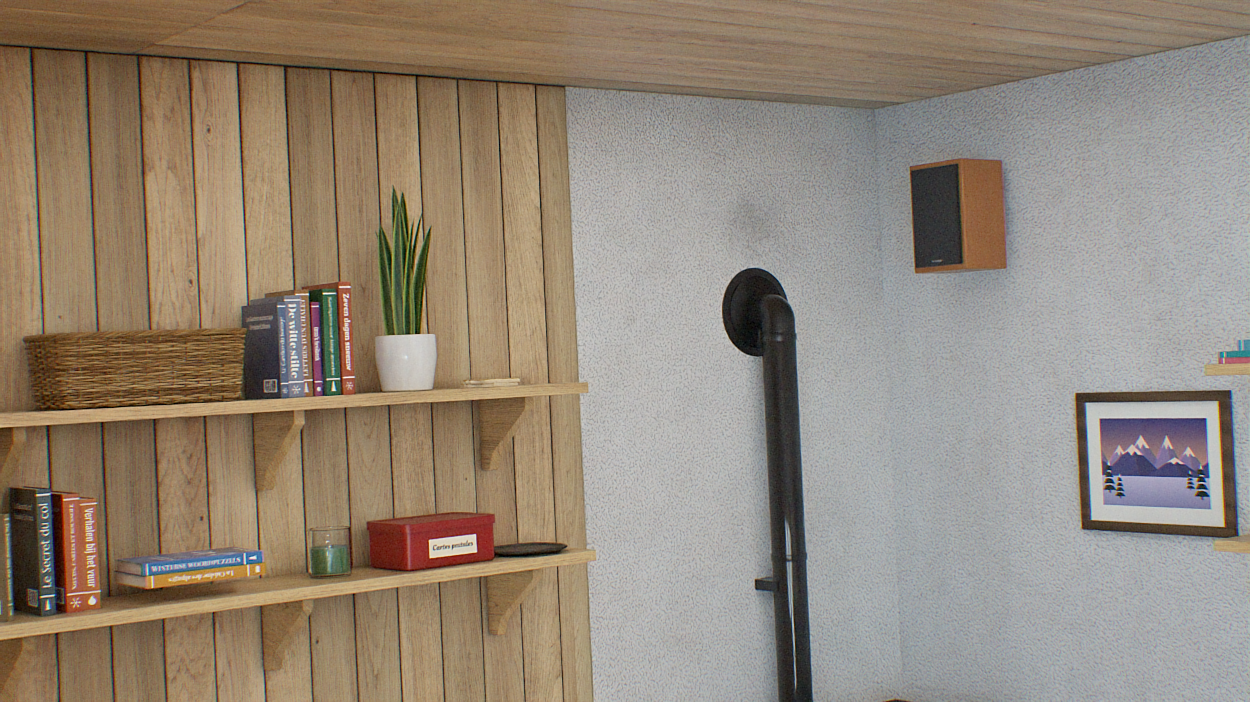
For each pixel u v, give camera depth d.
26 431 3.035
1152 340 3.722
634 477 3.847
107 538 3.121
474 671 3.576
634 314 3.863
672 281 3.932
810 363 4.184
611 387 3.817
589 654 3.756
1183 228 3.653
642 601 3.848
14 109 3.042
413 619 3.493
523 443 3.671
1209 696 3.638
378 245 3.357
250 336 3.241
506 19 3.019
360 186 3.456
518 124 3.692
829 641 4.190
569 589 3.730
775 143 4.140
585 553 3.498
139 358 2.965
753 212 4.089
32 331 3.048
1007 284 4.031
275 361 3.161
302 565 3.348
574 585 3.738
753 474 4.060
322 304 3.225
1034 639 4.001
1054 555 3.948
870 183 4.331
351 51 3.251
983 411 4.101
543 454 3.701
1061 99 3.893
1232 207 3.559
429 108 3.559
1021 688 4.036
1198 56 3.611
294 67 3.378
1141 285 3.740
